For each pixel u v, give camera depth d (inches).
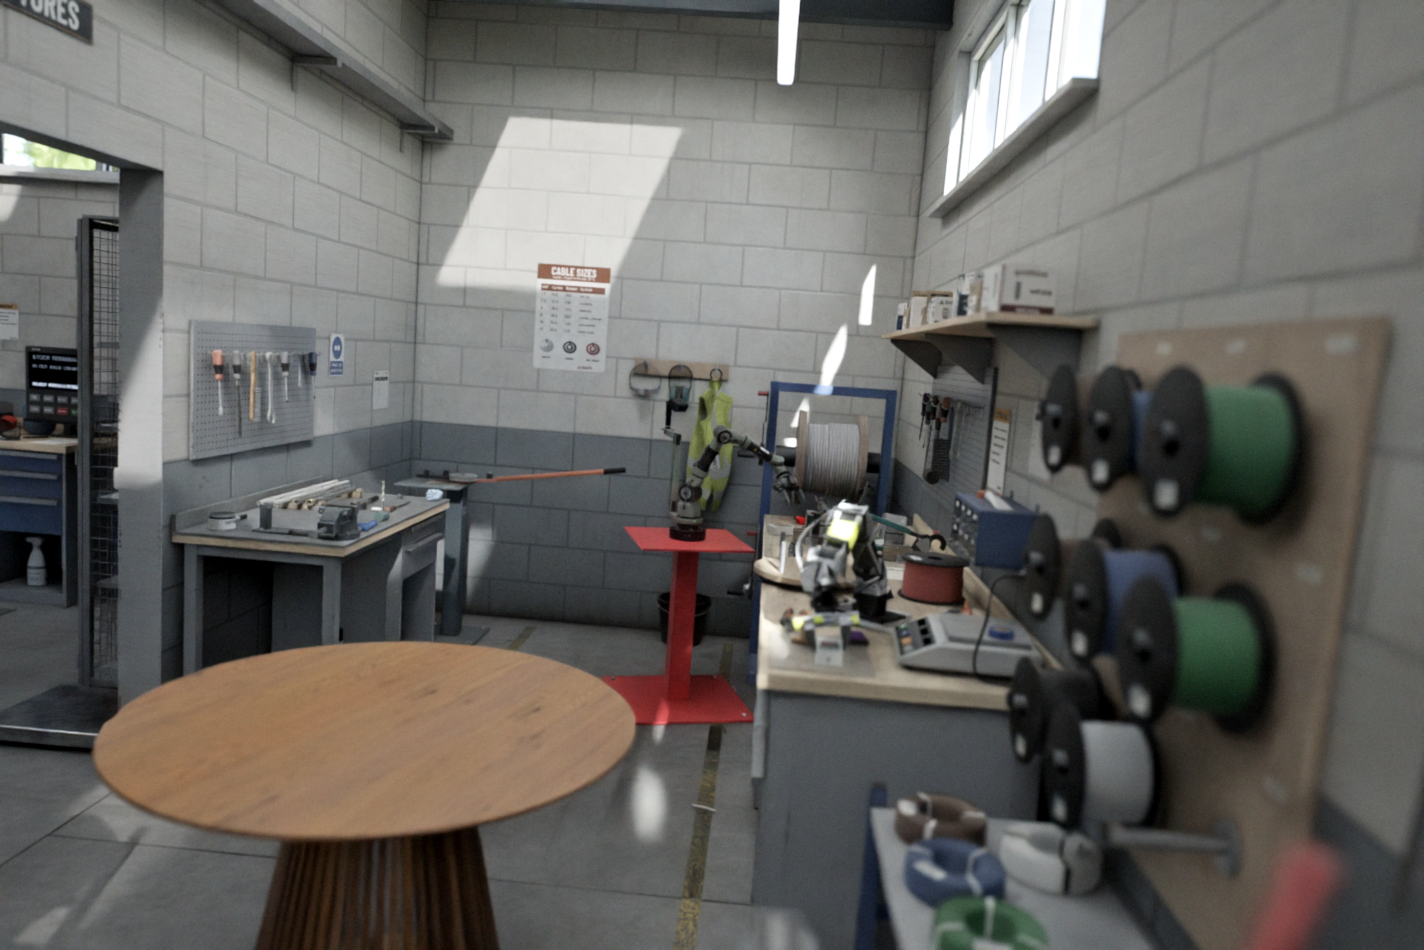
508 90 217.61
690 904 116.57
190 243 136.22
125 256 130.52
